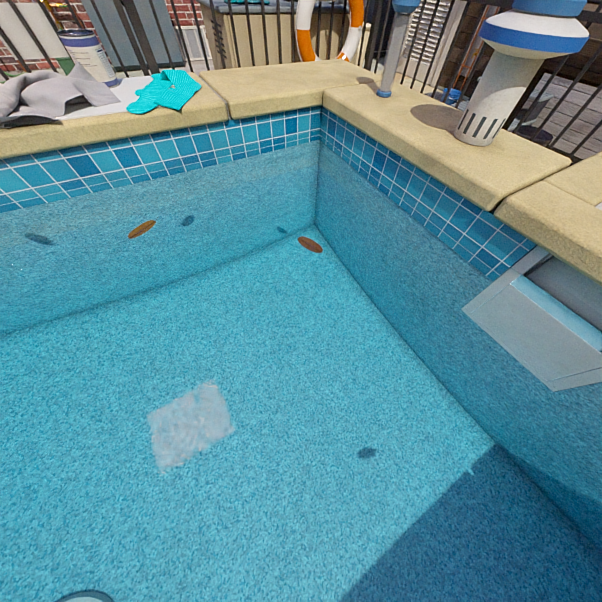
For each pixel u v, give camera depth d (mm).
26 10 1077
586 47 1134
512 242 470
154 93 587
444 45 3515
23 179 541
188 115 604
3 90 489
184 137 646
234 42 1512
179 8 3616
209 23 1660
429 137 561
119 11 1196
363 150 707
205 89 668
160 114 575
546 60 1251
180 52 3612
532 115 2506
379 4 1763
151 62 1371
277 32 1625
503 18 405
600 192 457
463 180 487
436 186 558
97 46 574
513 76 444
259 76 762
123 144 589
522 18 388
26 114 467
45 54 1176
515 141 574
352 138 725
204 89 668
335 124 764
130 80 670
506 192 446
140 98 582
